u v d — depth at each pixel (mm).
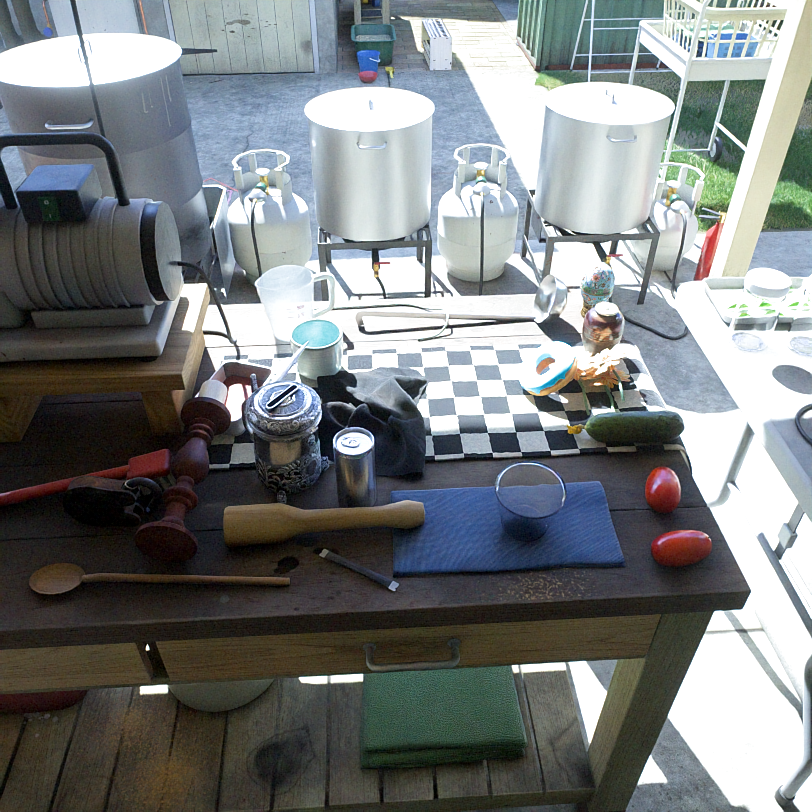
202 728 1383
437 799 1305
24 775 1318
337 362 1211
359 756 1341
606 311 1224
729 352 1285
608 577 922
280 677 1013
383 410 1120
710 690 1617
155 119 2301
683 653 1025
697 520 993
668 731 1547
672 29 3245
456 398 1183
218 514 1005
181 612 885
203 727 1384
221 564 940
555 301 1299
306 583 917
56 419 1157
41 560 946
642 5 4907
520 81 4941
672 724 1559
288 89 4833
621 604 907
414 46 5618
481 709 1384
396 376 1168
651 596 901
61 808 1275
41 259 981
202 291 1219
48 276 995
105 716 1401
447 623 911
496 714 1377
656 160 2512
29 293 1011
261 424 925
